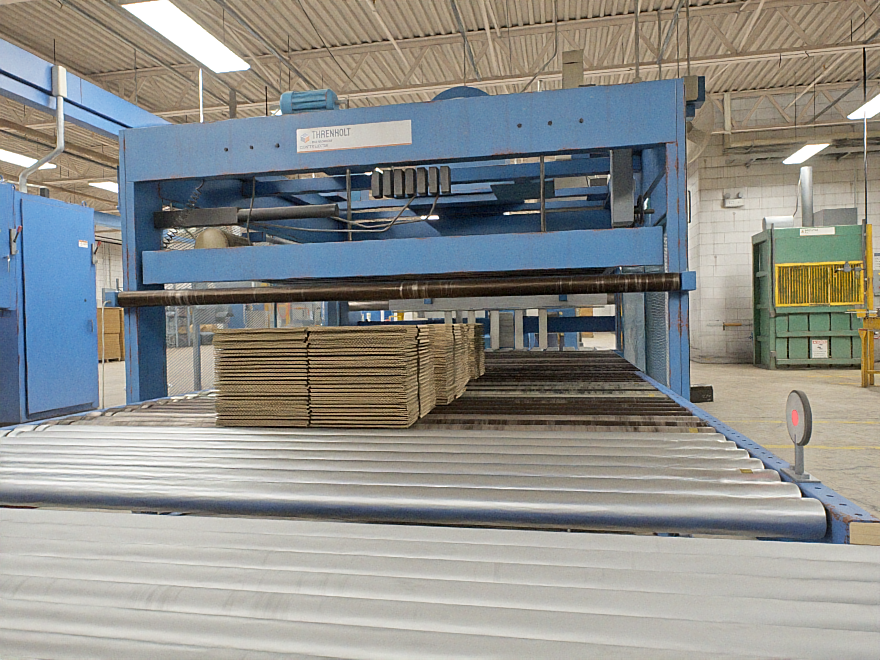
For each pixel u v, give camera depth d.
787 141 10.984
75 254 6.501
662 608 0.497
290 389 1.412
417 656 0.439
